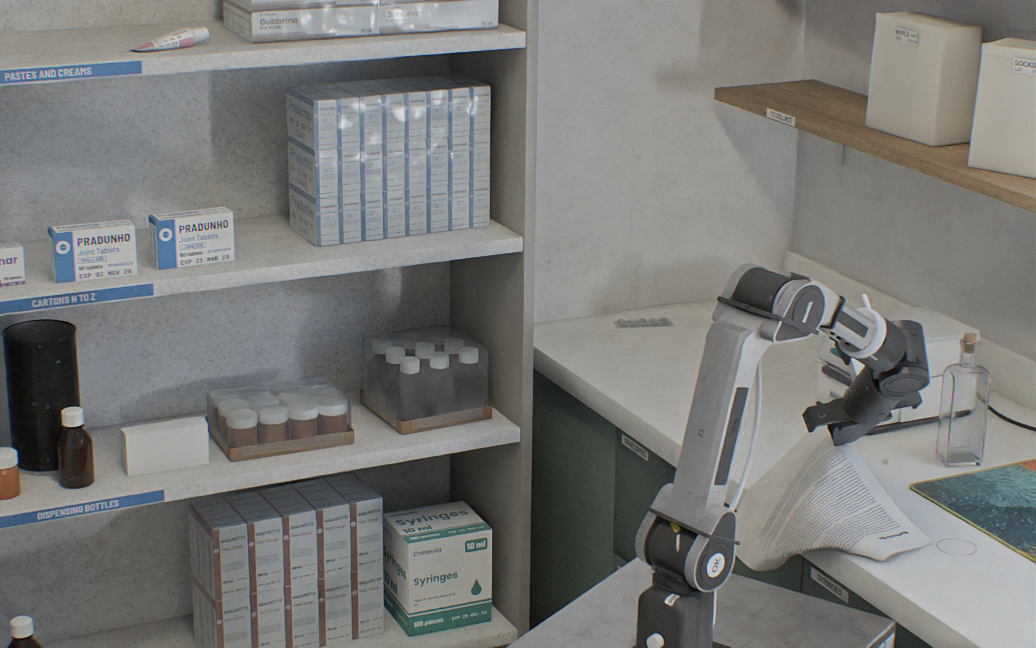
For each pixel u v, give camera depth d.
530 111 2.666
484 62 2.770
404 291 2.966
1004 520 2.365
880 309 3.054
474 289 2.912
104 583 2.889
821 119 2.854
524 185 2.699
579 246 3.108
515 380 2.816
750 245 3.258
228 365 2.872
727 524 1.970
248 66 2.468
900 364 2.134
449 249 2.678
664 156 3.128
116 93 2.672
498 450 2.908
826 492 2.322
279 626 2.819
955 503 2.414
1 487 2.539
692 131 3.138
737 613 2.134
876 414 2.238
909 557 2.265
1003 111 2.511
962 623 2.103
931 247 2.937
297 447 2.714
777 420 2.695
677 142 3.131
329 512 2.802
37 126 2.637
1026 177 2.513
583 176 3.072
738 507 2.481
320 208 2.645
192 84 2.717
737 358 1.945
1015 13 2.691
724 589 2.192
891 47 2.729
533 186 2.704
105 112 2.673
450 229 2.749
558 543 3.058
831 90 3.071
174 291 2.516
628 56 3.042
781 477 2.422
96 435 2.775
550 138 3.024
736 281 2.001
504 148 2.745
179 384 2.846
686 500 1.984
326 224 2.657
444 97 2.682
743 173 3.208
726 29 3.108
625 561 2.848
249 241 2.687
